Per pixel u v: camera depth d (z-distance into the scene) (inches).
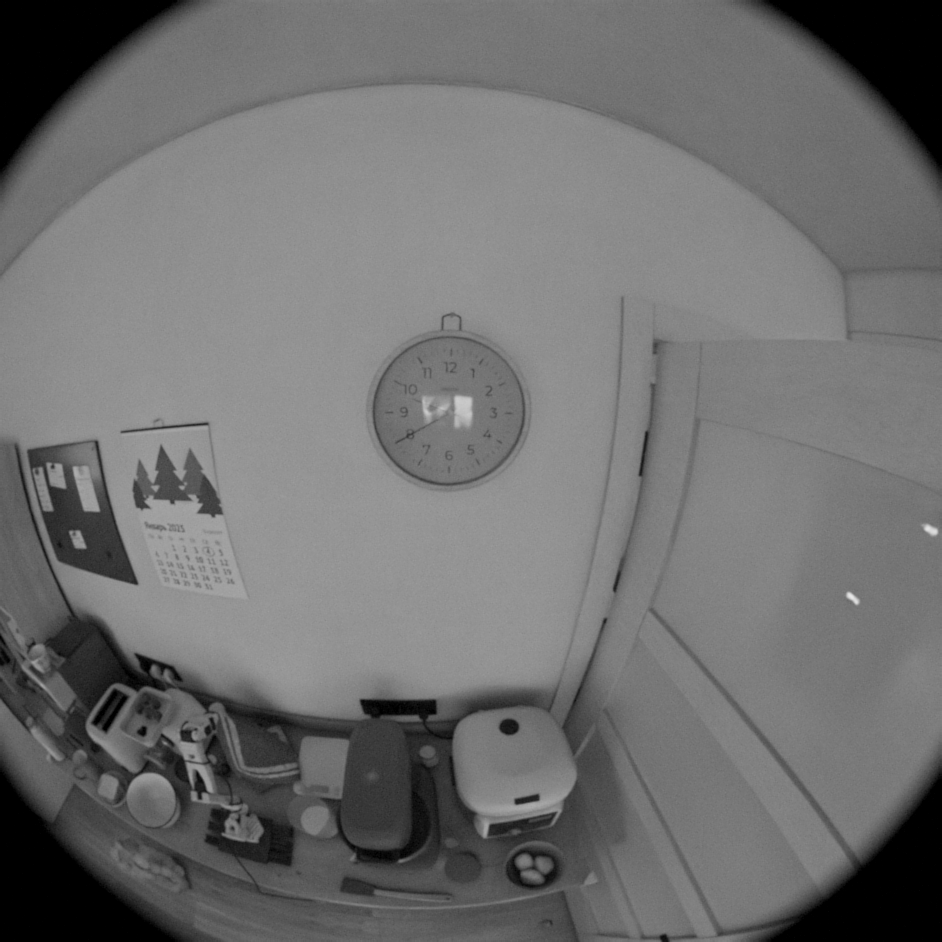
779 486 12.62
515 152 16.51
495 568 25.99
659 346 21.81
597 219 18.84
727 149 13.84
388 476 22.61
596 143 16.49
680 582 20.54
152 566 21.71
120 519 19.85
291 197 15.54
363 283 18.56
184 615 23.69
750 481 14.77
